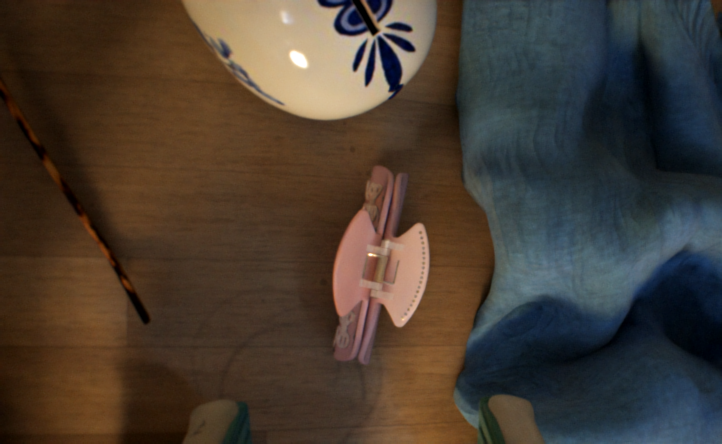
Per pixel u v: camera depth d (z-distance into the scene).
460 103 0.330
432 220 0.338
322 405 0.324
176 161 0.285
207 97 0.288
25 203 0.259
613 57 0.353
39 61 0.255
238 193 0.298
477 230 0.348
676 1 0.329
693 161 0.355
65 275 0.270
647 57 0.355
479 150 0.319
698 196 0.312
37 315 0.266
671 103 0.347
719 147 0.355
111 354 0.281
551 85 0.313
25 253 0.261
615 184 0.306
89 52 0.264
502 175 0.310
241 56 0.229
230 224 0.298
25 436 0.267
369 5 0.228
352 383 0.329
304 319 0.317
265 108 0.299
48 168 0.254
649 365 0.313
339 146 0.315
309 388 0.320
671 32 0.333
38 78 0.256
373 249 0.287
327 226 0.317
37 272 0.264
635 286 0.322
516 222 0.304
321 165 0.313
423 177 0.334
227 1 0.214
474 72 0.322
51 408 0.271
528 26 0.313
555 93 0.312
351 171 0.319
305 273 0.315
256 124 0.298
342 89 0.243
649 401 0.301
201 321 0.297
